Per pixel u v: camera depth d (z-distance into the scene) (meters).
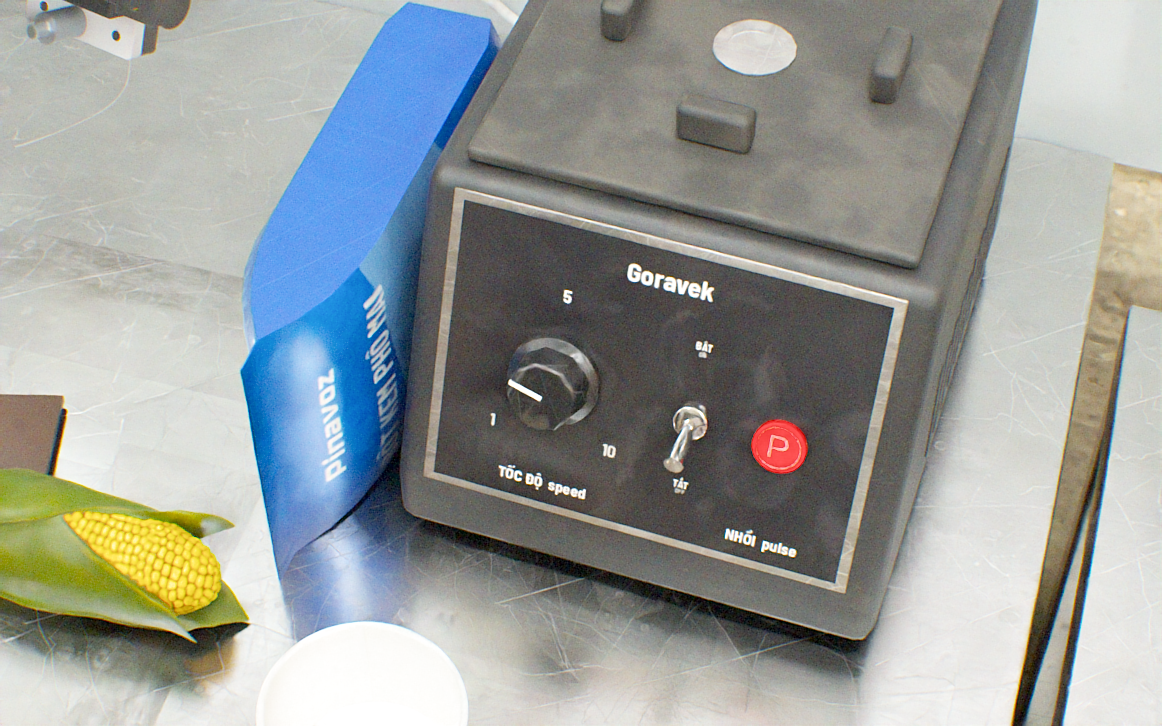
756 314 0.910
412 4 1.066
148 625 0.982
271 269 0.946
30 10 0.608
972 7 0.992
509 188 0.926
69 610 0.979
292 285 0.939
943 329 0.916
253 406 0.928
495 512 0.995
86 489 0.982
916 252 0.890
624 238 0.915
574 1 0.992
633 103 0.947
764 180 0.916
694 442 0.944
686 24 0.982
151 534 0.967
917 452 0.956
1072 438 1.422
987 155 0.945
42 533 0.962
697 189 0.912
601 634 0.998
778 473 0.938
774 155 0.926
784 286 0.901
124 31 0.591
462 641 0.995
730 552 0.961
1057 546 1.509
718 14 0.986
